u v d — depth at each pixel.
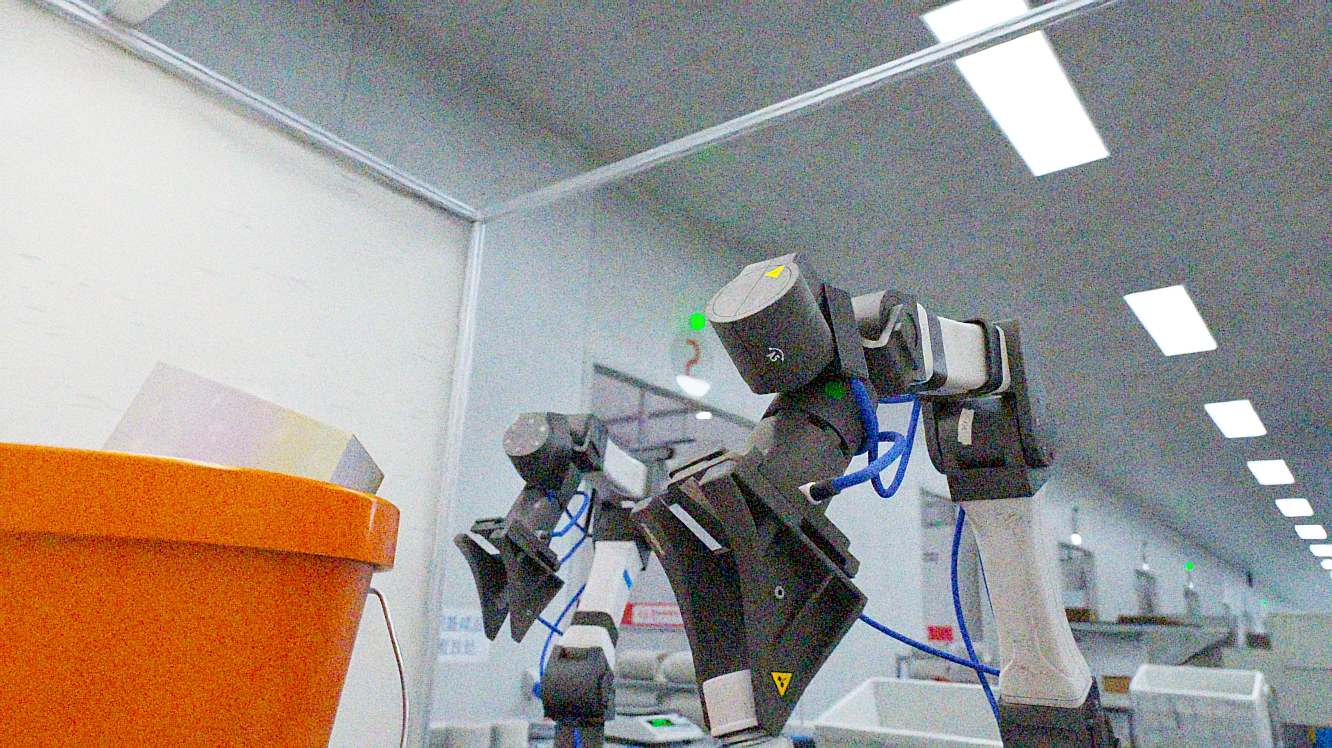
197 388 0.439
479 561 0.997
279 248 1.312
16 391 1.028
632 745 2.683
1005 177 3.845
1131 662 7.217
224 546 0.376
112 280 1.120
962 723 2.994
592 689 1.055
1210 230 4.264
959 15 2.858
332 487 0.412
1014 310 5.341
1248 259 4.558
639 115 3.484
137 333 1.138
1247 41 2.969
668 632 4.963
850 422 0.494
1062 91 3.226
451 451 1.492
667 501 0.484
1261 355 5.971
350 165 1.438
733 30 2.982
